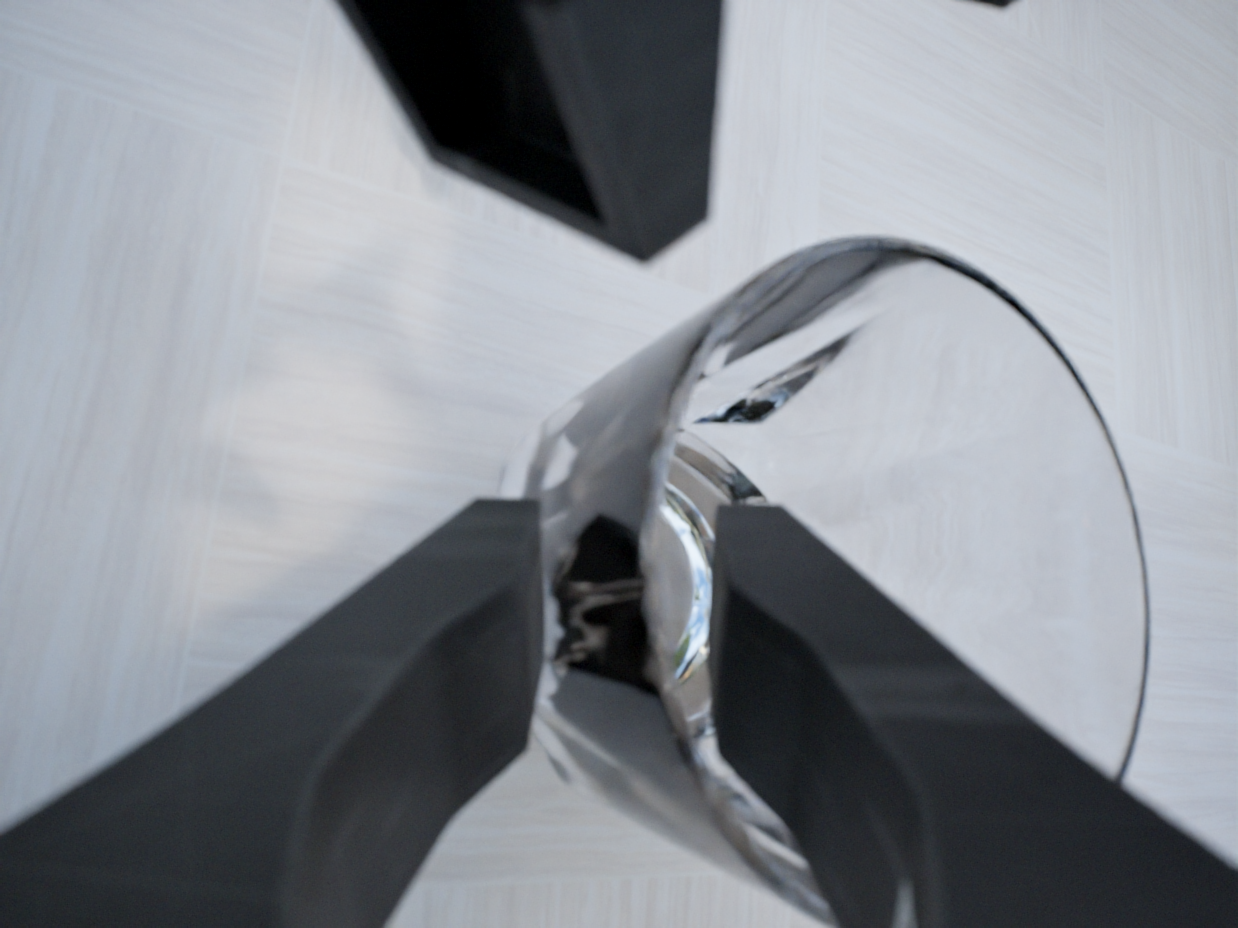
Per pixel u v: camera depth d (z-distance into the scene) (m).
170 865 0.058
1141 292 0.329
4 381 0.148
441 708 0.087
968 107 0.294
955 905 0.056
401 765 0.080
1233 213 0.375
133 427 0.156
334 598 0.169
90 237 0.158
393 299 0.184
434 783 0.088
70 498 0.150
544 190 0.067
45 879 0.057
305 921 0.060
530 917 0.178
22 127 0.155
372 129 0.187
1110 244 0.324
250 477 0.165
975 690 0.076
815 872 0.086
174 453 0.159
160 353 0.160
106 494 0.153
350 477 0.174
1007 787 0.065
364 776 0.074
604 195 0.059
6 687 0.142
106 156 0.161
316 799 0.065
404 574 0.094
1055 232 0.307
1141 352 0.323
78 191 0.158
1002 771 0.067
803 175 0.250
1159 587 0.305
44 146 0.156
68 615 0.147
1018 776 0.066
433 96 0.069
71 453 0.151
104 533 0.152
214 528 0.160
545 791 0.184
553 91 0.067
